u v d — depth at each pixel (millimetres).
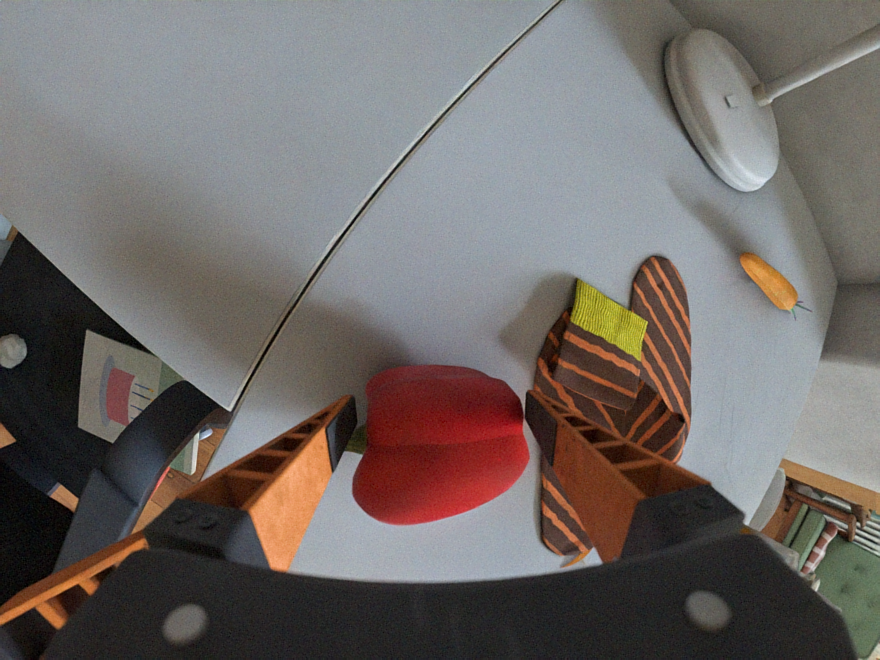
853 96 165
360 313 180
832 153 223
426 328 188
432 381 135
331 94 163
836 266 324
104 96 128
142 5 123
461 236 187
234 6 140
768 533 1617
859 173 212
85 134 128
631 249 213
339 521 187
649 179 214
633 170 210
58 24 108
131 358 322
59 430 308
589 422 105
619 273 212
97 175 135
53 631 50
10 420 281
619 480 67
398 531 195
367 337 182
